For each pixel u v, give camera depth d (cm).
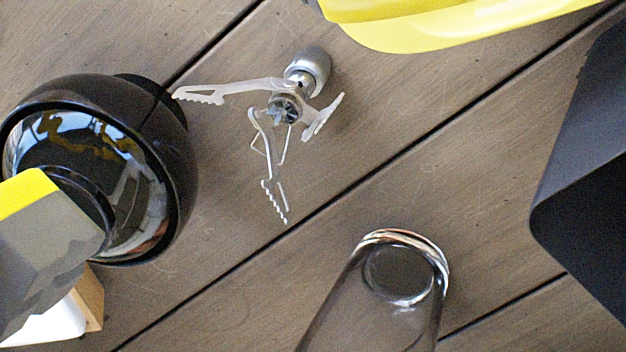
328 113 53.8
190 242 74.0
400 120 62.9
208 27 63.7
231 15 62.8
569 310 66.6
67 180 59.4
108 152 59.8
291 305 74.1
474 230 65.6
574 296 65.9
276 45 62.9
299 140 66.1
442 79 60.5
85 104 60.0
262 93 65.1
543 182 45.8
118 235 61.9
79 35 67.2
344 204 67.7
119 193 60.3
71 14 66.5
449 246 66.9
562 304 66.5
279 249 71.6
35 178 15.8
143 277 77.5
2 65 70.7
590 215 49.1
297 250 71.2
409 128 63.0
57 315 77.2
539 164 61.5
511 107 60.1
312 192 68.0
